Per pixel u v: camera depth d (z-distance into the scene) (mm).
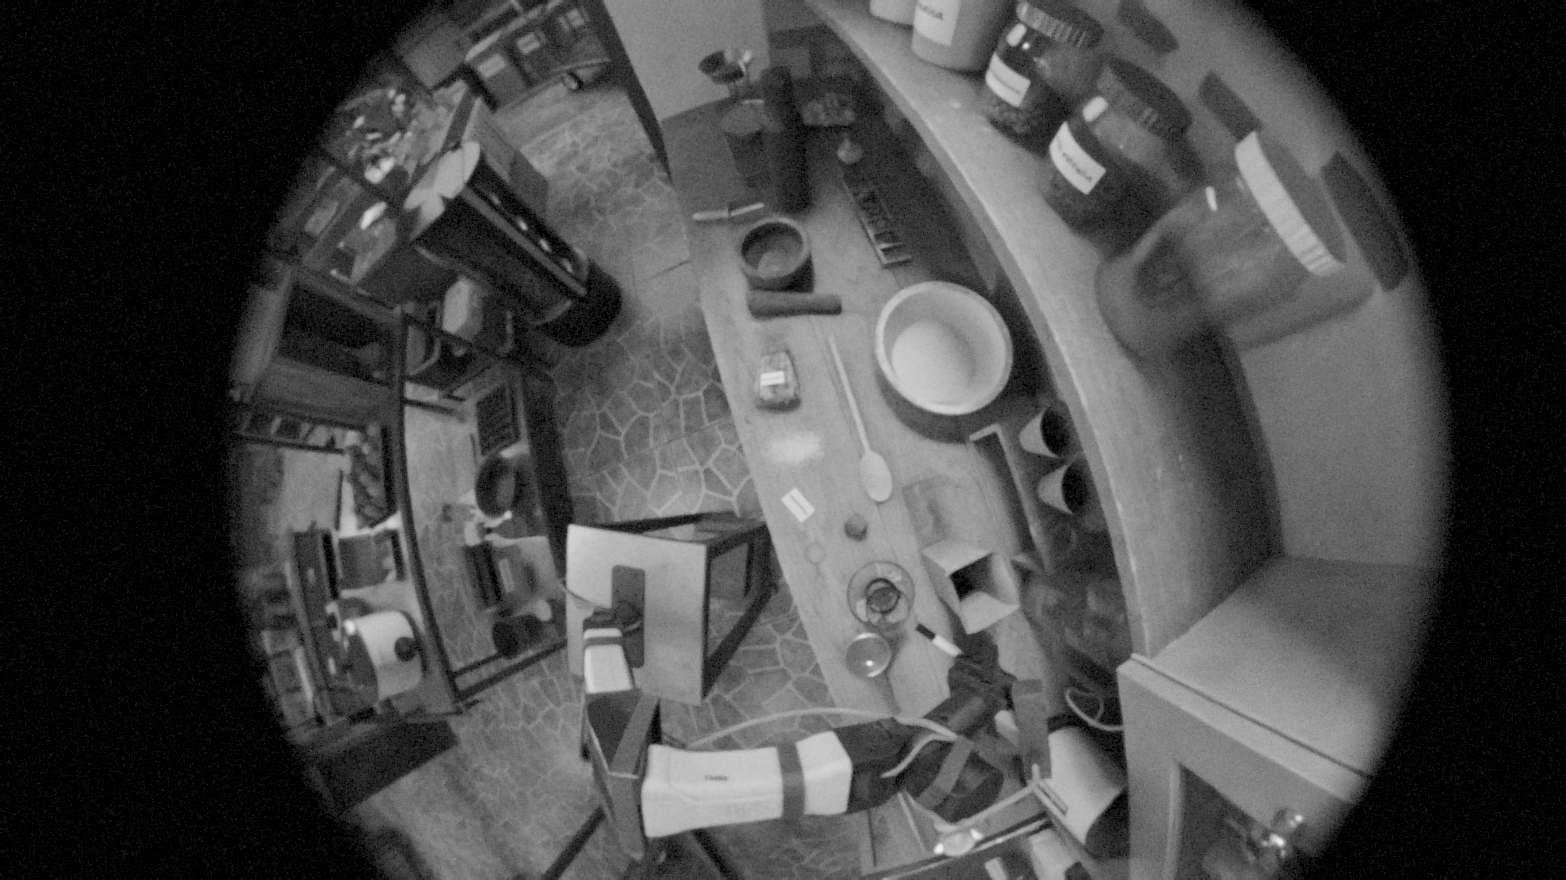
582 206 1605
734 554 1128
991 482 566
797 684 1396
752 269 527
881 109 635
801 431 579
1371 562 116
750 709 1383
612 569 576
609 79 1740
